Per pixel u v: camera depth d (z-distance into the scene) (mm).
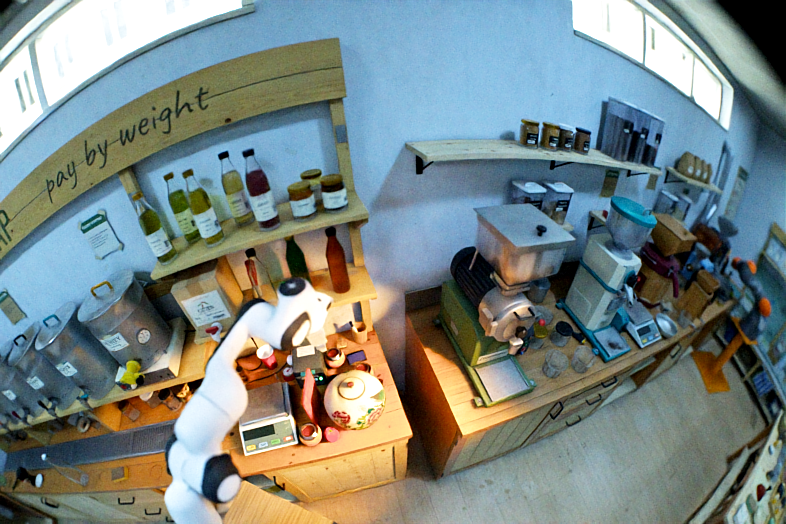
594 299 1187
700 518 933
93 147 537
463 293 1212
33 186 499
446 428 1301
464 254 1134
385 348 1732
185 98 559
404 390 2139
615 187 1151
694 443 1491
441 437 1423
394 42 612
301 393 1333
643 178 1110
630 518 1342
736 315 1647
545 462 1734
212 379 614
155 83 521
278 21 494
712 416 1562
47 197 559
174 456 588
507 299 950
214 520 629
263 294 1160
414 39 608
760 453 696
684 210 1335
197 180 821
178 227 921
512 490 1662
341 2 479
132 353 918
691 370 1901
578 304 1311
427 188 1056
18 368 739
